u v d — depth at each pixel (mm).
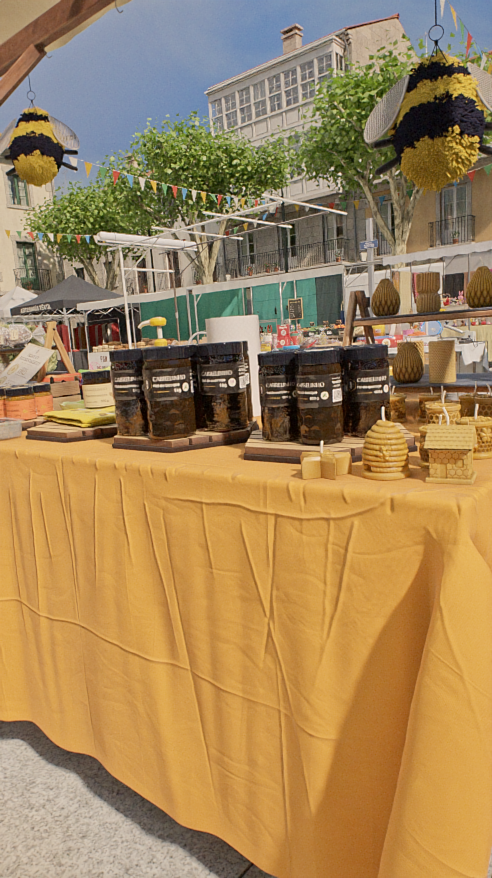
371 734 726
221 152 19782
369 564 675
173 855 1101
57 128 2471
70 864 1098
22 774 1342
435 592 633
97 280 25705
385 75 14026
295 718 780
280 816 840
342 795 759
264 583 782
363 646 702
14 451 1150
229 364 1013
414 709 619
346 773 751
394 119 1449
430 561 640
